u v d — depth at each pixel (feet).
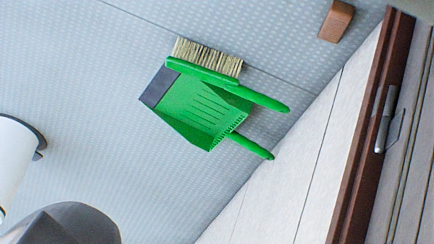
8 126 7.454
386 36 4.583
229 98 6.015
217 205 7.906
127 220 8.879
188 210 8.196
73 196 8.734
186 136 6.663
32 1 5.821
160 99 6.470
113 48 6.065
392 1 0.183
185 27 5.600
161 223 8.681
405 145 3.870
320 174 4.886
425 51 4.156
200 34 5.623
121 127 7.091
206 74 5.664
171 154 7.264
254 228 6.094
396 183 3.774
